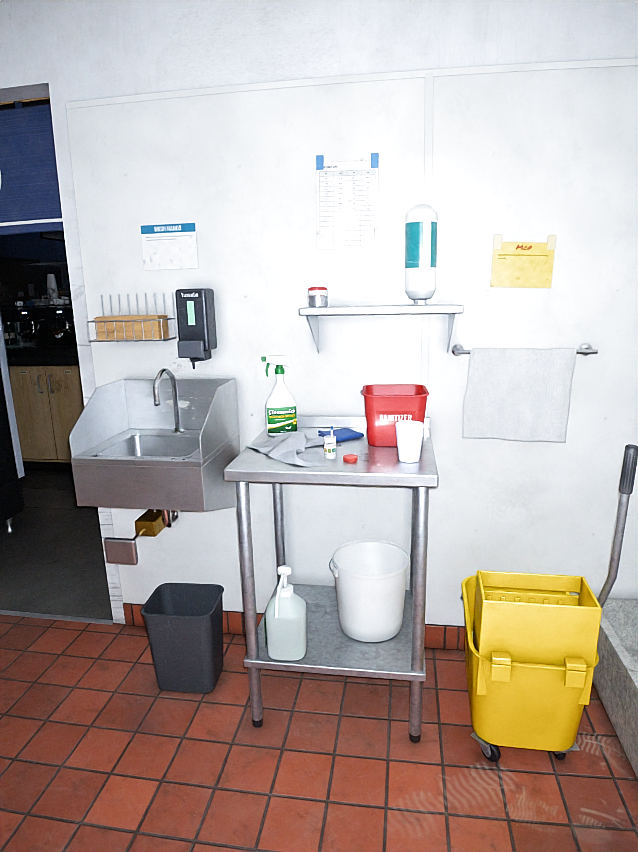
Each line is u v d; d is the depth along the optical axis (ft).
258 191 5.782
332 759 5.148
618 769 4.905
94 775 4.991
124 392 6.483
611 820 4.411
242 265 5.996
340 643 5.573
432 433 6.127
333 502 6.505
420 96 5.331
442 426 6.091
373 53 5.311
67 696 6.030
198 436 6.199
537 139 5.267
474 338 5.813
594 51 5.019
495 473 6.128
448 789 4.784
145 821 4.529
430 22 5.170
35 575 8.757
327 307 5.207
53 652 6.807
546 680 4.637
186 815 4.585
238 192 5.815
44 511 11.445
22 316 13.211
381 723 5.580
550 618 4.545
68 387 13.268
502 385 5.628
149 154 5.856
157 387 5.780
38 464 14.134
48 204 6.721
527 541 6.261
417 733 5.275
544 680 4.641
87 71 5.752
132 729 5.551
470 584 6.073
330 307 5.198
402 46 5.257
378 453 5.195
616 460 5.891
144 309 6.284
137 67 5.668
